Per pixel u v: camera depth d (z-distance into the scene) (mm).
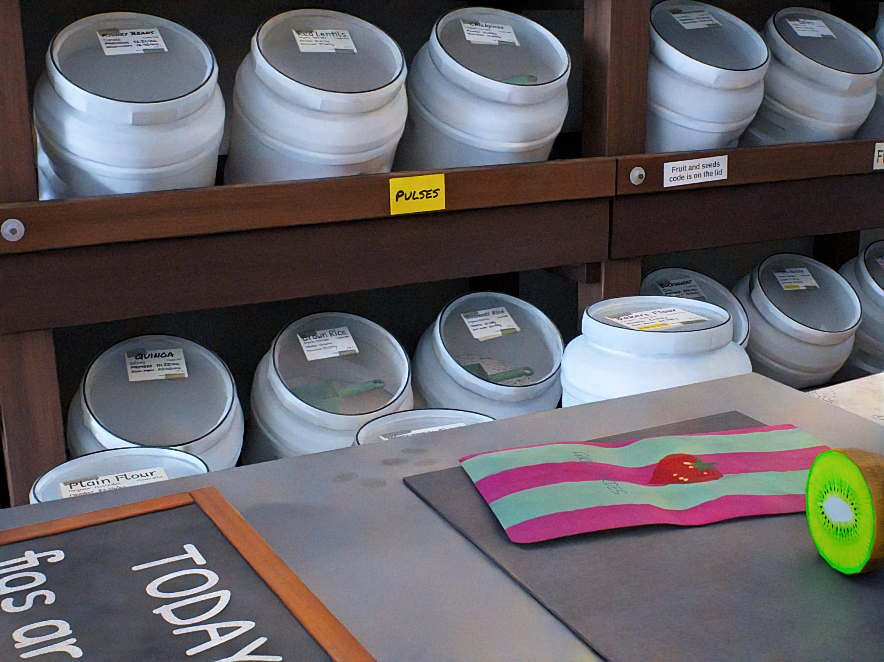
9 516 566
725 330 1829
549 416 700
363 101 1763
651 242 2131
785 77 2236
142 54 1851
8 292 1639
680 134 2131
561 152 2374
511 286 2599
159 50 1730
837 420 687
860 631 447
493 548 523
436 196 1889
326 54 1828
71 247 1652
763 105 2284
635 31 2025
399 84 1819
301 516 564
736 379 766
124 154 1648
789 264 2517
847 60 2405
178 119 1666
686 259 2946
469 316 2136
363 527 552
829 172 2267
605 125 2052
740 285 2479
